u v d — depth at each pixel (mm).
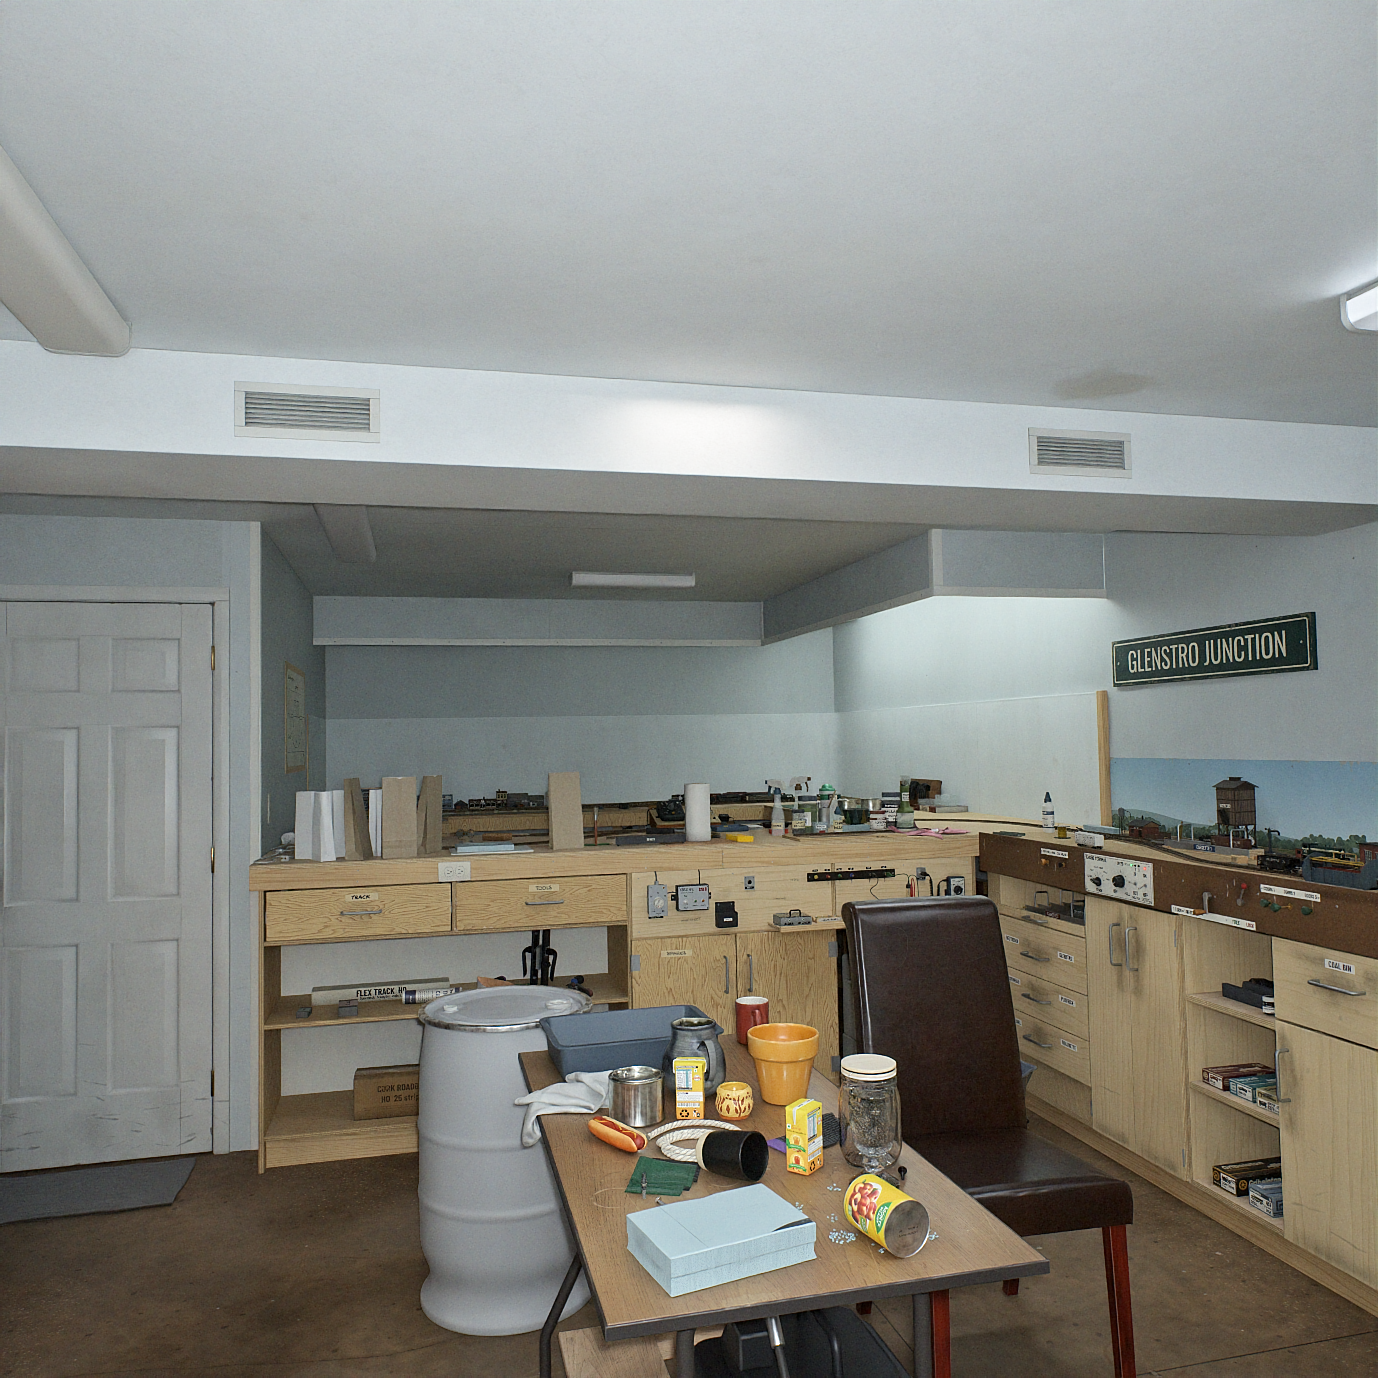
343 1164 3769
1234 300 2132
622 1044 2276
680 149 1551
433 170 1595
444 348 2310
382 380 2391
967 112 1472
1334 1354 2512
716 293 2053
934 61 1360
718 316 2164
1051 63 1368
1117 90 1428
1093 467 2816
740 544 4690
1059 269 1975
